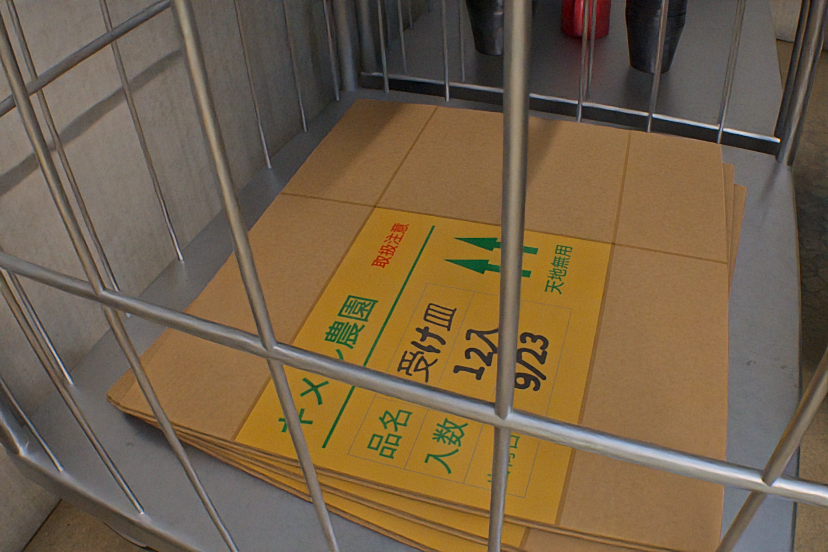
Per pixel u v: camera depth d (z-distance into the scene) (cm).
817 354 75.3
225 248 71.4
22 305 58.7
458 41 107.9
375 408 51.2
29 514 62.9
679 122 86.1
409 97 93.9
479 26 100.0
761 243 66.3
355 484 47.4
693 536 41.0
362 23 95.9
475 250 64.2
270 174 81.6
